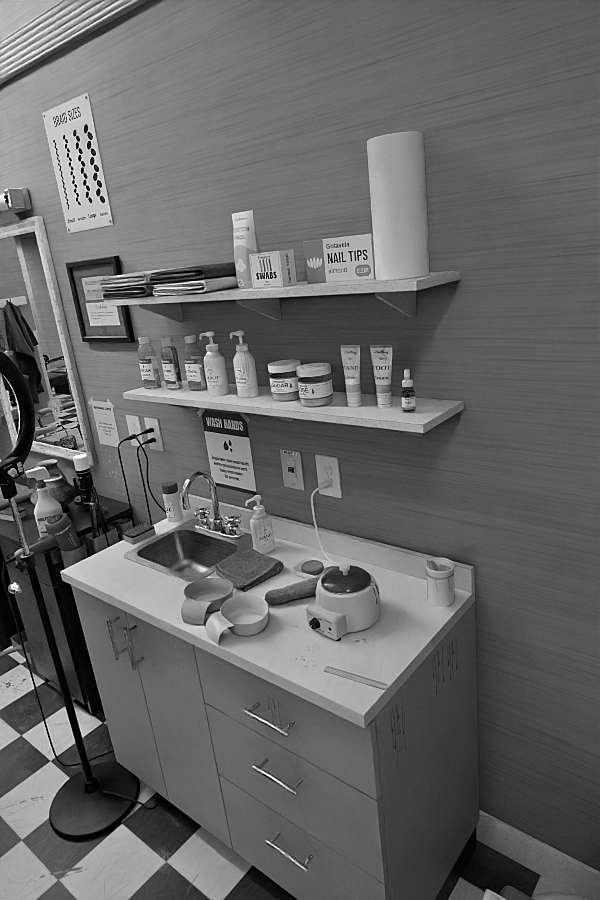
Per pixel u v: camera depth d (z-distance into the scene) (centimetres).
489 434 142.7
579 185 115.1
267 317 175.5
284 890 177.2
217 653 147.6
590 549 135.8
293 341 172.1
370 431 164.7
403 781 137.8
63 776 226.5
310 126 147.5
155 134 181.3
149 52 172.8
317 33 139.0
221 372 176.4
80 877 188.0
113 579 183.8
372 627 146.8
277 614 156.5
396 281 124.1
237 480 206.7
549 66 112.2
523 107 117.0
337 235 152.2
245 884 180.1
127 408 236.3
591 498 132.1
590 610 140.3
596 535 133.9
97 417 252.1
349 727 127.5
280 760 148.6
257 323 178.8
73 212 218.8
